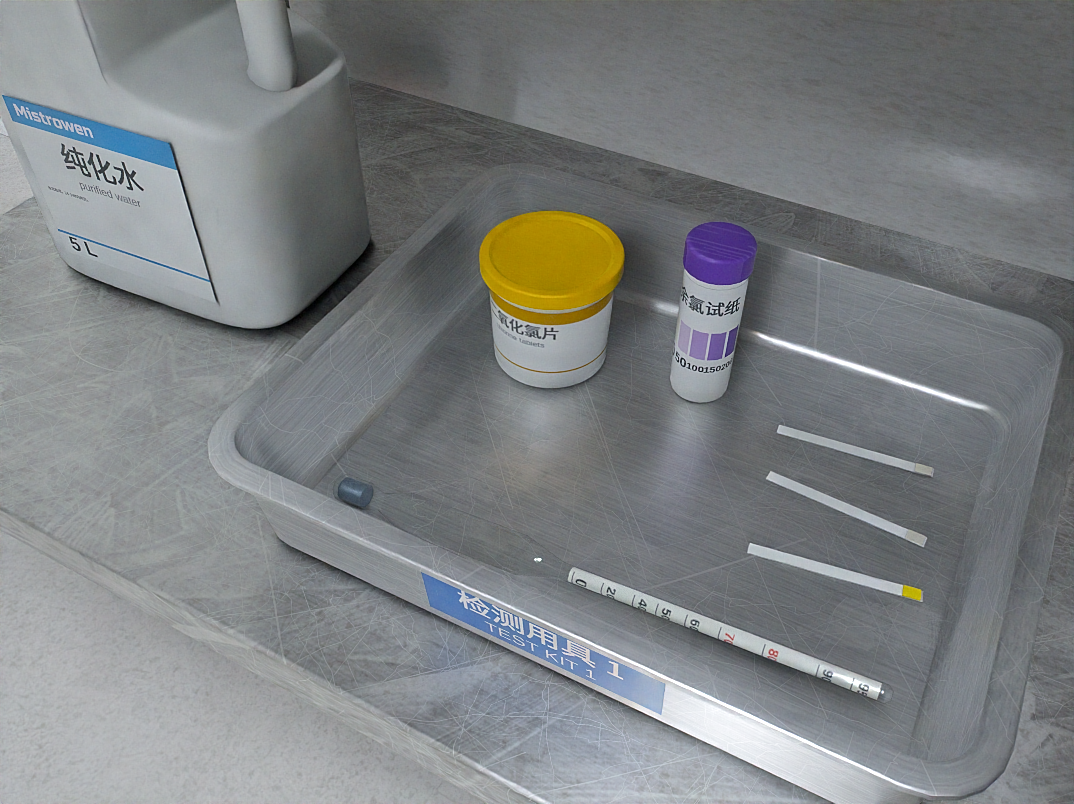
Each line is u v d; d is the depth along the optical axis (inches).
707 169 29.06
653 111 28.72
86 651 25.71
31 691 24.89
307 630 17.14
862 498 19.14
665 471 19.62
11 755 23.69
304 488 16.10
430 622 17.26
